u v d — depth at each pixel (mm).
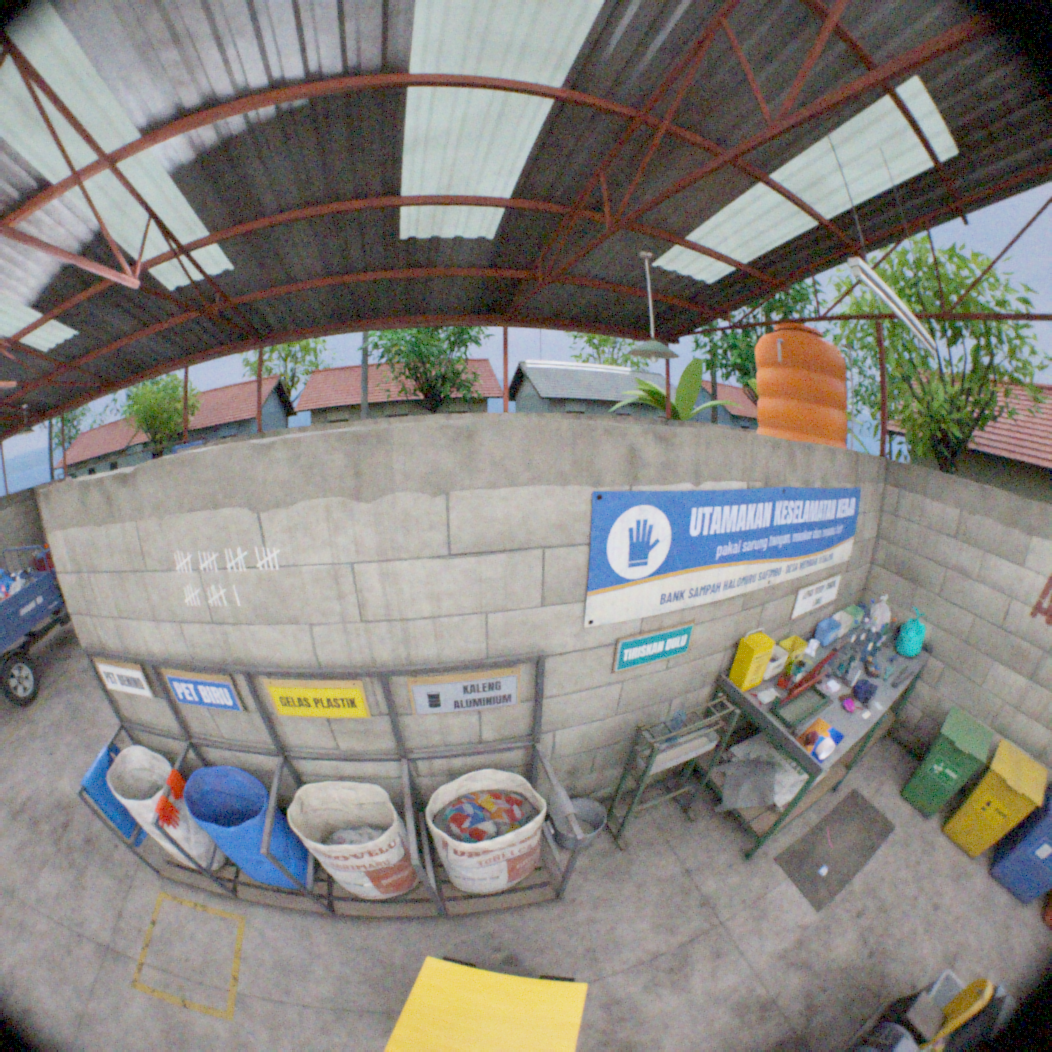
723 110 891
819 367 1838
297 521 1143
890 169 657
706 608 1611
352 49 581
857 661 1541
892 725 1520
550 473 1285
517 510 1293
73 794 831
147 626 1063
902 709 1500
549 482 1293
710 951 713
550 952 897
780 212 1642
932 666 1309
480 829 1171
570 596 1420
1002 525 819
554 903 1196
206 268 2032
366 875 1024
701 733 1499
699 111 954
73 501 833
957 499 1193
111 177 584
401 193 1907
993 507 888
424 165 1638
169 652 1115
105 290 1463
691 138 1161
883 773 1276
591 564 1393
